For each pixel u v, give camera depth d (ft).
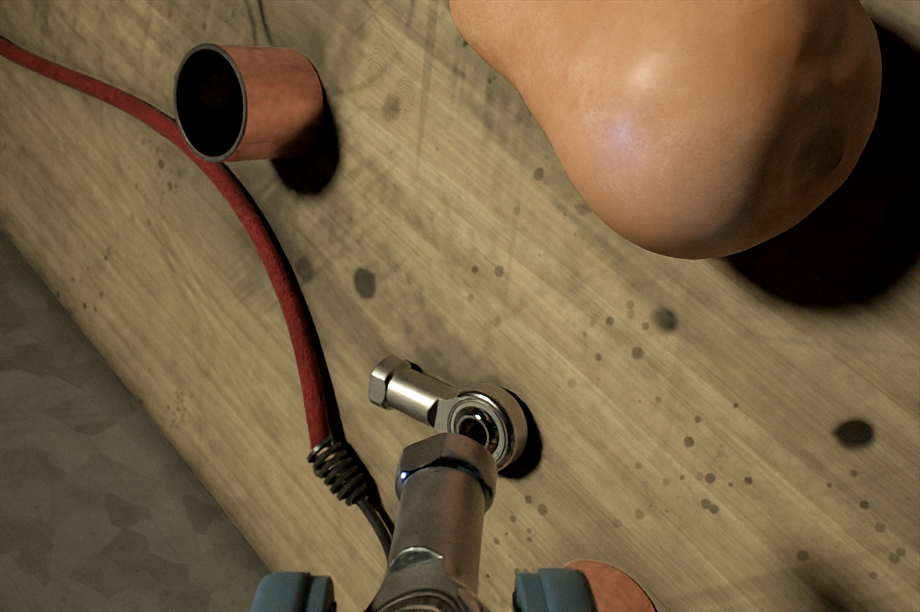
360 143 0.969
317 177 1.021
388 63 0.923
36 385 1.304
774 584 0.767
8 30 1.387
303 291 1.075
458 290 0.923
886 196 0.653
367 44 0.935
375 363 1.021
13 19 1.371
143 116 1.165
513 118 0.841
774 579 0.766
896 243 0.654
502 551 0.956
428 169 0.917
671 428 0.800
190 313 1.230
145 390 1.341
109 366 1.397
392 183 0.952
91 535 1.153
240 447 1.218
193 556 1.197
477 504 0.482
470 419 0.906
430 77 0.892
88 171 1.321
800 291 0.705
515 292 0.878
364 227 0.990
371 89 0.944
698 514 0.800
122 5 1.189
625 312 0.806
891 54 0.633
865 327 0.680
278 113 0.938
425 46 0.889
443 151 0.900
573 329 0.845
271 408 1.158
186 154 1.126
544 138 0.823
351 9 0.940
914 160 0.637
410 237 0.950
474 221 0.893
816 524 0.734
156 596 1.128
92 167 1.313
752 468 0.759
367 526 1.085
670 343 0.784
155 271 1.263
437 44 0.879
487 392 0.880
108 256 1.333
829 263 0.687
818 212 0.685
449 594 0.415
